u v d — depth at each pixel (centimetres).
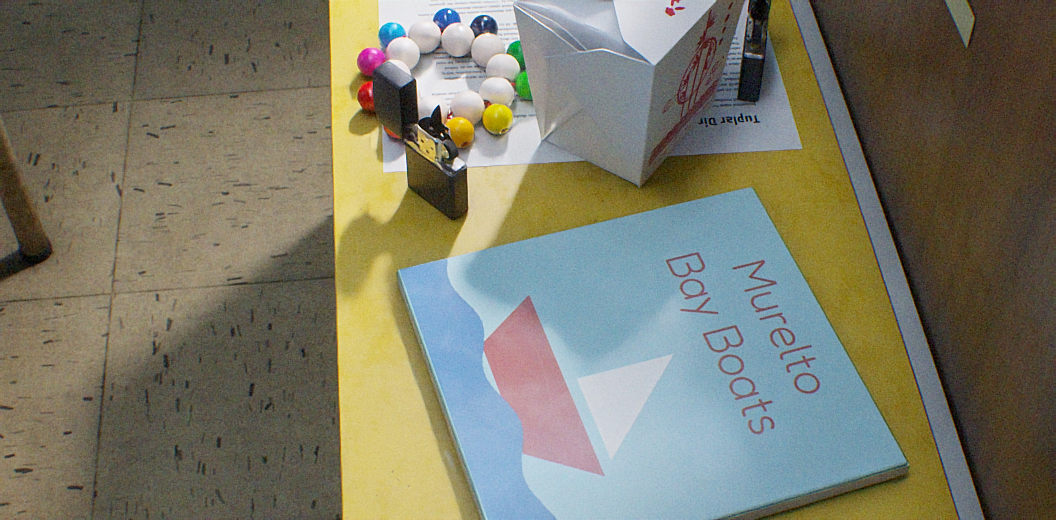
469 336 76.6
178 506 146.2
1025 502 66.0
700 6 78.5
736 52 92.3
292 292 163.7
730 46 85.9
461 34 90.6
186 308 162.4
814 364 75.3
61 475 148.5
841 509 71.2
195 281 164.8
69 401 154.4
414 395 75.8
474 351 76.0
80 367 157.2
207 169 175.9
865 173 85.6
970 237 70.9
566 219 83.4
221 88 184.9
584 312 77.6
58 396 154.8
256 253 167.4
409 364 77.0
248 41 190.5
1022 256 64.7
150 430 152.1
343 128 88.1
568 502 70.3
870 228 82.9
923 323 78.7
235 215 171.1
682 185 85.0
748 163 86.1
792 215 83.5
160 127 180.5
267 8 194.7
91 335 160.0
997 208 67.2
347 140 87.5
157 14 194.2
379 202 84.3
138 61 188.3
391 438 74.1
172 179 174.9
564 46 78.3
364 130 88.0
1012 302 66.2
